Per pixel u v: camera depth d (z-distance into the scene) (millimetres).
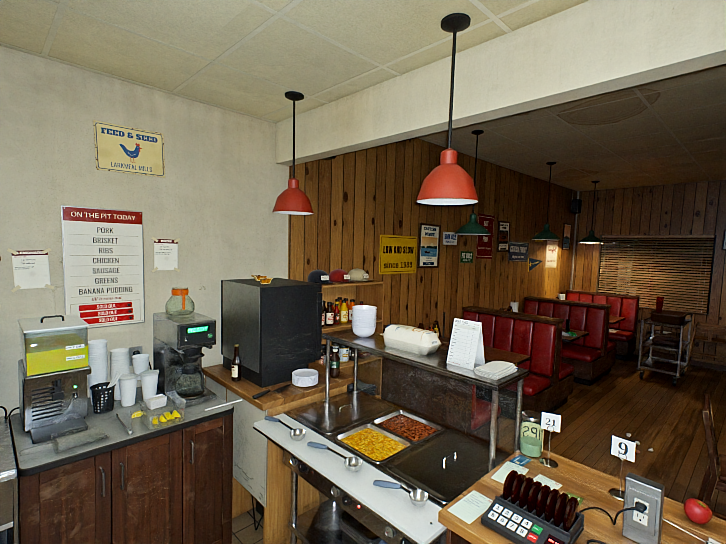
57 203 2137
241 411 2385
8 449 1719
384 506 1464
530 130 3856
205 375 2760
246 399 2281
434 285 4620
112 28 1749
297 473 2157
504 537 1218
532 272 6531
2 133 1975
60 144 2129
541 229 6649
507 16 1567
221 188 2749
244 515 2656
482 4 1490
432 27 1651
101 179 2264
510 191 5766
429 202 1771
